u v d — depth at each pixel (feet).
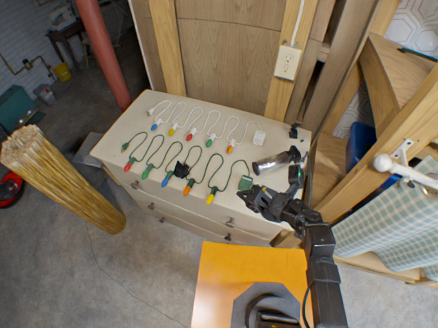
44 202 5.034
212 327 1.608
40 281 3.822
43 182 2.355
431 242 1.592
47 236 4.488
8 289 3.561
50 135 6.528
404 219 1.341
